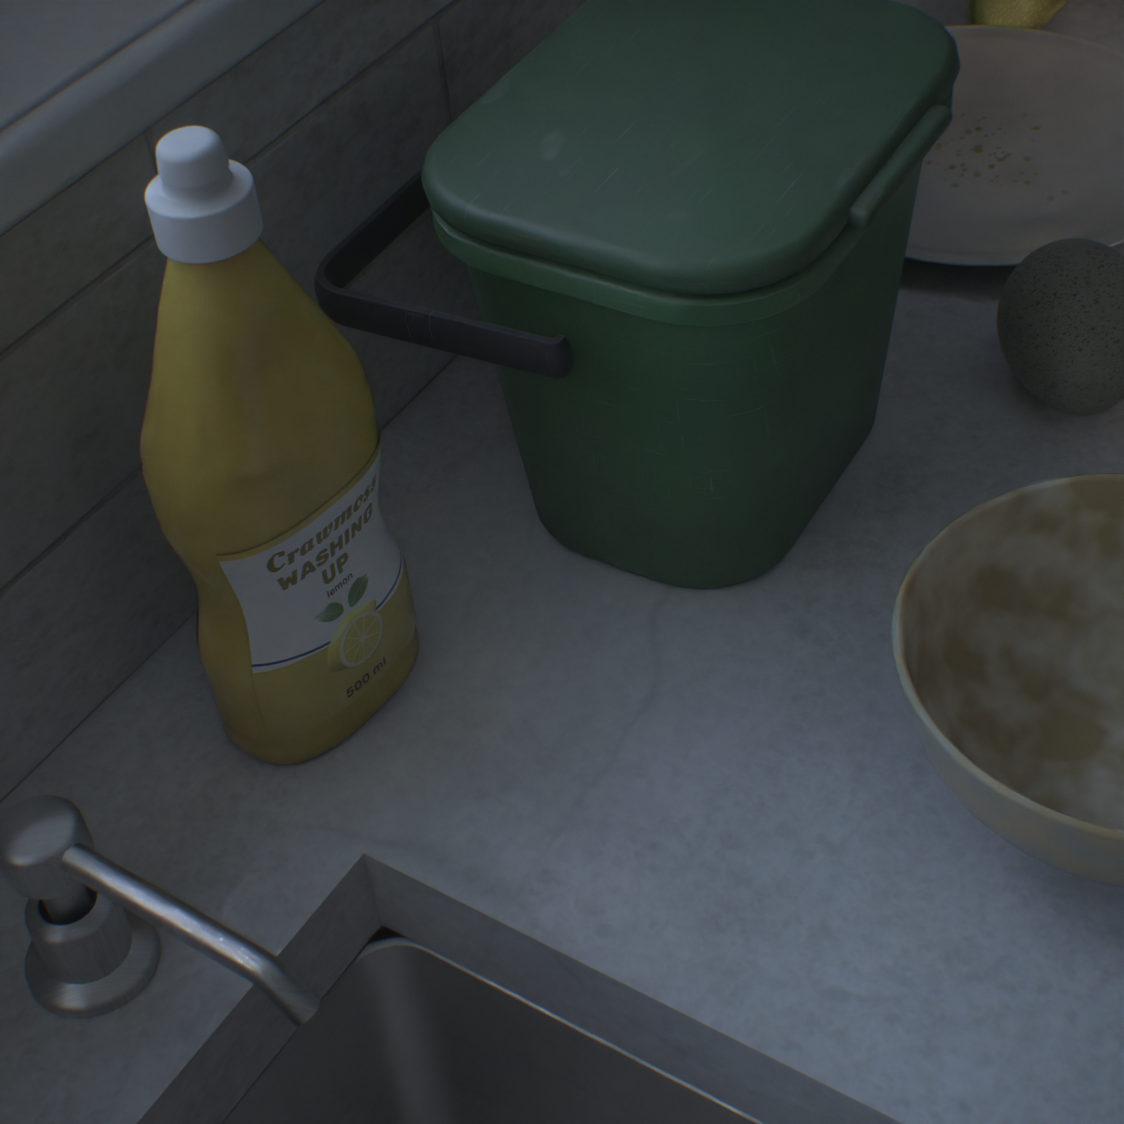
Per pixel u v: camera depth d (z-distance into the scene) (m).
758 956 0.563
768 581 0.678
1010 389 0.746
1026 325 0.707
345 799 0.620
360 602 0.610
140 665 0.671
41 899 0.571
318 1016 0.613
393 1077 0.673
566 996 0.587
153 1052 0.556
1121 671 0.621
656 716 0.636
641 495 0.647
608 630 0.667
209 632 0.600
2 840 0.531
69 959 0.556
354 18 0.655
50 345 0.579
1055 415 0.732
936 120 0.605
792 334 0.592
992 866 0.580
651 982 0.560
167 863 0.607
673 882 0.585
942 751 0.536
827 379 0.644
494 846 0.601
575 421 0.637
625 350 0.597
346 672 0.617
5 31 0.584
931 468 0.716
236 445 0.539
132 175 0.586
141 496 0.641
